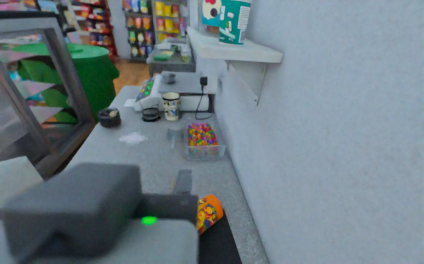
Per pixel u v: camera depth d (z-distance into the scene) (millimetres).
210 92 752
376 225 176
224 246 403
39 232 57
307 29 258
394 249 163
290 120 302
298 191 286
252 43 390
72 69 1157
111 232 63
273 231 369
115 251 64
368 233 183
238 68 373
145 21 4322
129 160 596
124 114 840
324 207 236
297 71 281
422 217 144
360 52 185
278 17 330
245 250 402
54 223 57
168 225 78
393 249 164
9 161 278
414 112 146
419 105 143
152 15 4428
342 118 206
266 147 389
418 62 144
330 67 221
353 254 200
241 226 447
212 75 711
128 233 72
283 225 332
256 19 420
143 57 4890
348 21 198
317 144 244
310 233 263
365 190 184
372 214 179
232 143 640
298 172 285
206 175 577
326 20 226
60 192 62
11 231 57
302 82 270
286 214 321
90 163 86
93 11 3946
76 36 2500
